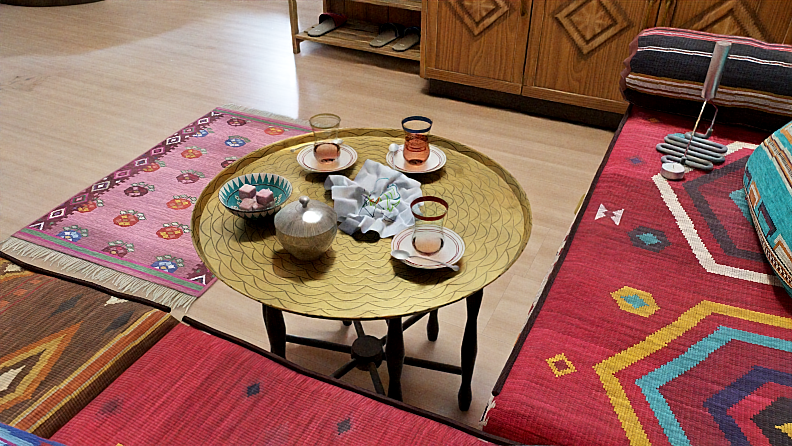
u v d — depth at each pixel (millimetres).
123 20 3306
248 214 1039
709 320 919
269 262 1001
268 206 1078
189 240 1781
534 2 2185
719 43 1137
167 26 3239
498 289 1626
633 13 2074
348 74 2755
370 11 3016
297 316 1546
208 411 775
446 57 2436
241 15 3388
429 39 2422
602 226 1085
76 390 793
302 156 1233
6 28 3187
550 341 865
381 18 3009
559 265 1017
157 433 748
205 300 1592
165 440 741
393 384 1070
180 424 759
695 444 726
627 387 799
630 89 1369
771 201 972
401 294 940
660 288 974
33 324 894
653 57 1325
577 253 1046
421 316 1398
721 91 1276
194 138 2266
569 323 904
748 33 1965
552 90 2313
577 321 909
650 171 1206
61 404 777
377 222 1053
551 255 1740
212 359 837
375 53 2955
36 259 1724
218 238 1051
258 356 851
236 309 1565
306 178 1204
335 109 2475
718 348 871
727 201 1127
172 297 1595
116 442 735
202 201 1126
